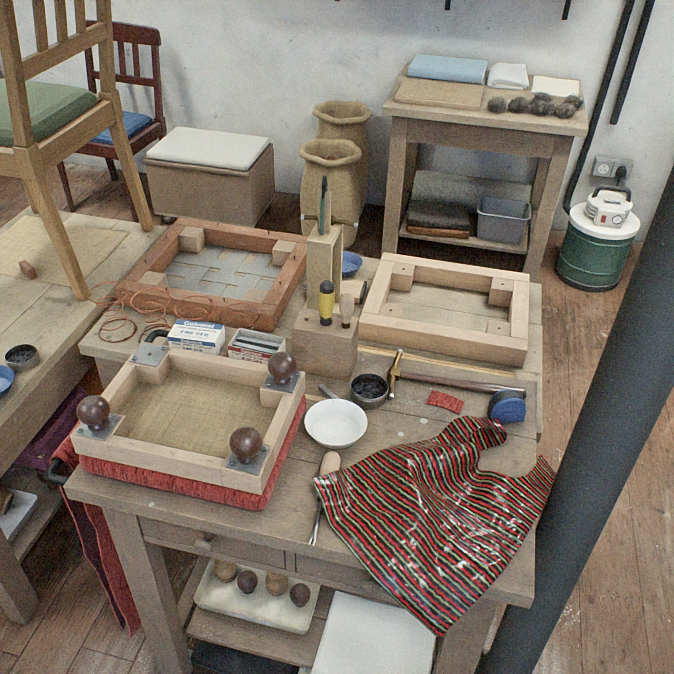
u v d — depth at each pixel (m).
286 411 1.144
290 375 1.170
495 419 1.240
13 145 1.623
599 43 2.937
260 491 1.053
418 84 2.871
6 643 1.746
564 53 2.997
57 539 1.995
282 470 1.168
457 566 1.014
